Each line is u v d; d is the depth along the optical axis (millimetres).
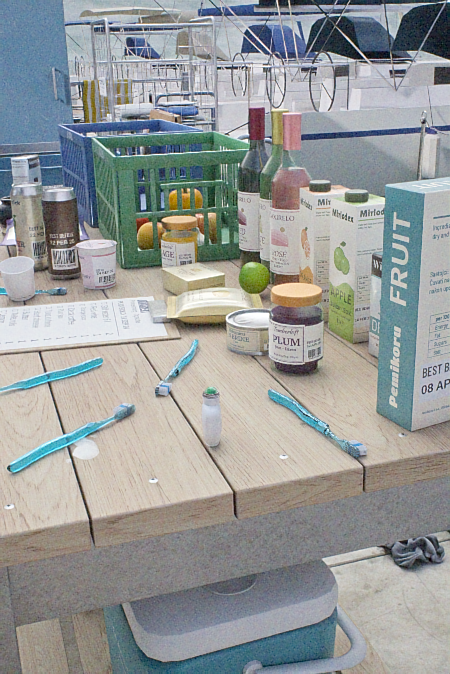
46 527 730
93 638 1465
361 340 1162
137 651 1011
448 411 909
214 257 1636
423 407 888
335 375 1049
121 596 859
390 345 893
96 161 1833
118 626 1151
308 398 983
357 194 1111
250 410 954
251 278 1357
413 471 843
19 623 830
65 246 1502
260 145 1474
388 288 878
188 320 1231
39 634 1479
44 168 4213
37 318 1295
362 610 1898
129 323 1259
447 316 865
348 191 1126
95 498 774
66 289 1442
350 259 1126
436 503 957
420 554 2052
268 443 873
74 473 823
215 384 1031
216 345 1168
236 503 787
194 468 825
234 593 1032
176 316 1225
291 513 851
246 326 1115
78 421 938
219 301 1236
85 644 1451
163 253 1509
